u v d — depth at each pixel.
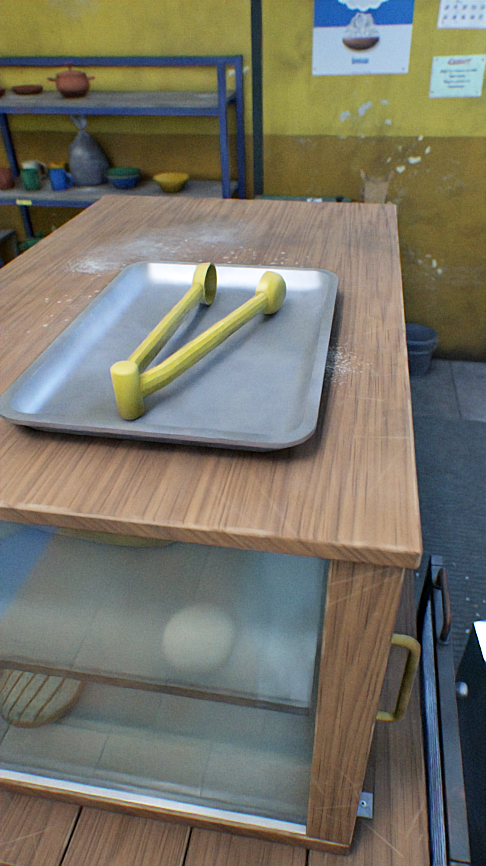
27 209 3.119
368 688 0.412
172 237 0.761
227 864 0.582
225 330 0.481
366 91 2.558
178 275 0.622
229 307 0.573
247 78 2.606
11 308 0.587
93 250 0.724
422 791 0.633
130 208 0.874
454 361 3.198
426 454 2.536
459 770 0.631
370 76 2.523
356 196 2.813
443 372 3.104
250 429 0.407
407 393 0.450
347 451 0.392
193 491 0.362
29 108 2.469
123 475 0.375
